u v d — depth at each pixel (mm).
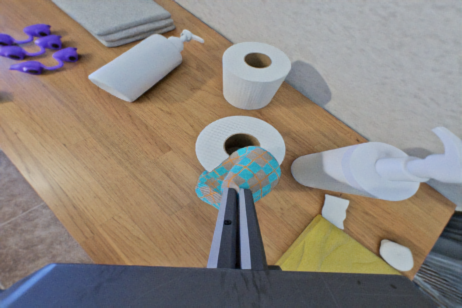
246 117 179
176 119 269
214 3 317
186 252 201
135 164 233
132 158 236
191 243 206
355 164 136
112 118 255
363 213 248
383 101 238
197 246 205
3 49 253
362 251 219
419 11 151
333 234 219
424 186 279
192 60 322
